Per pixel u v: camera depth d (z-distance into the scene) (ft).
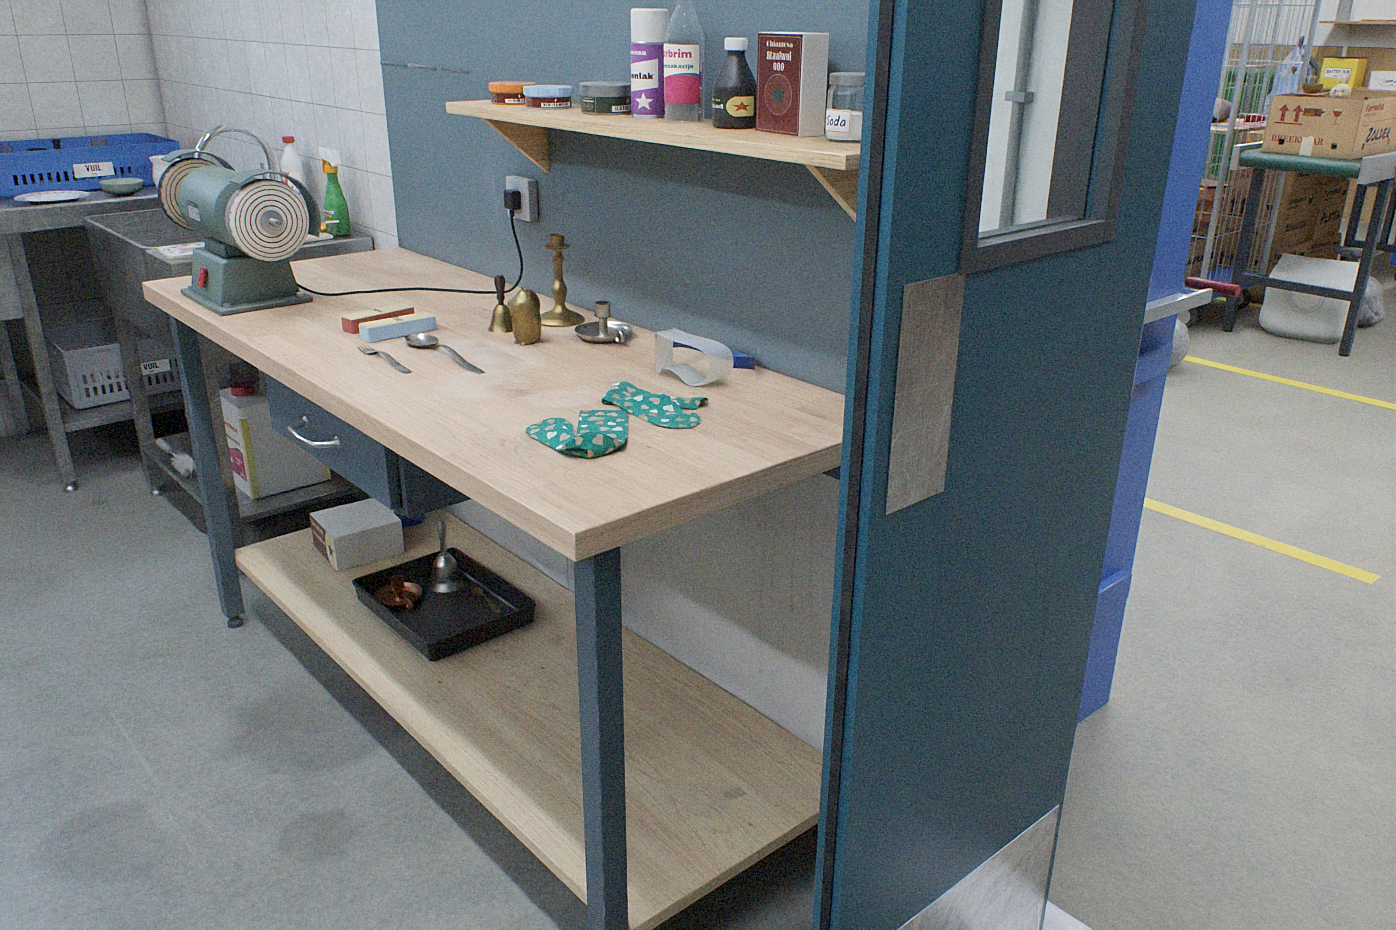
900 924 4.928
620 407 5.619
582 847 5.881
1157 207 4.545
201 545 10.535
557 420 5.361
